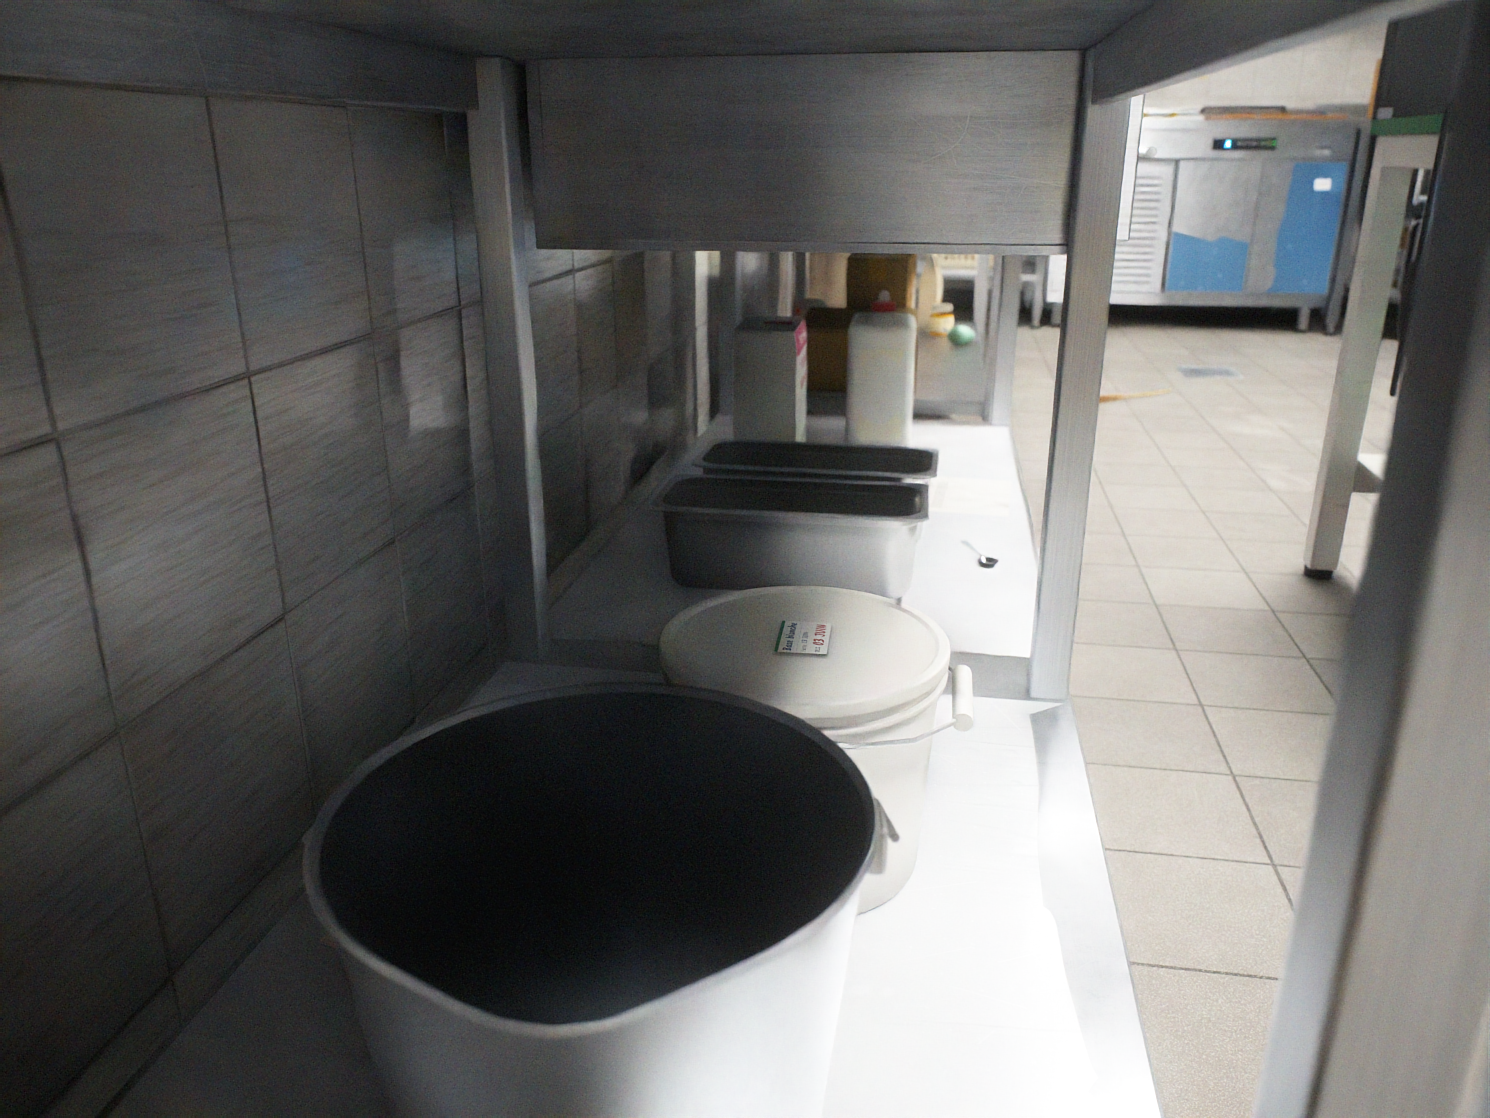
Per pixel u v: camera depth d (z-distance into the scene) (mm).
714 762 673
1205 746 1540
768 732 647
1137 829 1352
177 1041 738
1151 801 1410
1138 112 1055
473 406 1299
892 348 2119
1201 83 5336
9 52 547
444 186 1192
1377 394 3770
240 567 875
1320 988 316
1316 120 4693
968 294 5838
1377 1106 316
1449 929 294
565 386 1617
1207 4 553
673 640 875
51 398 679
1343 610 1995
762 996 462
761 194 1127
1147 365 4290
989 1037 739
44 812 691
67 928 716
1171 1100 965
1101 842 950
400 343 1115
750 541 1454
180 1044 735
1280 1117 342
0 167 633
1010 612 1423
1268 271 4920
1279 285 4930
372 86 892
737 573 1477
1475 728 275
